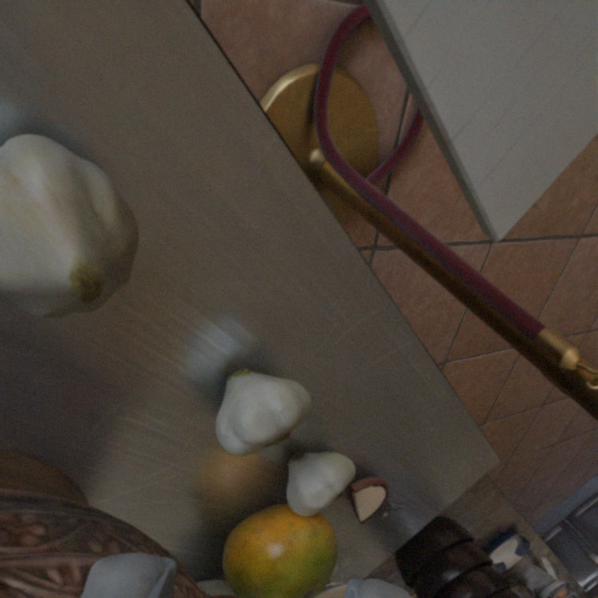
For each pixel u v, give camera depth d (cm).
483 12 15.3
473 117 17.7
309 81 91.1
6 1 12.1
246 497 32.3
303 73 90.2
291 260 21.4
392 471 40.6
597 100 20.1
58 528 15.8
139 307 19.3
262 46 85.4
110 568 8.2
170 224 17.7
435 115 17.0
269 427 22.5
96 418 21.9
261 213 19.2
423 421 37.4
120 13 13.2
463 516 76.8
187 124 15.8
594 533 418.4
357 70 96.2
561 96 19.1
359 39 92.5
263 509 33.4
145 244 17.8
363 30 91.8
